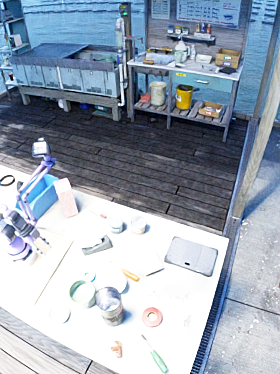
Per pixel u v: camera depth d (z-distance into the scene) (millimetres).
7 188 1687
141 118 4002
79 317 1082
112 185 2939
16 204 1473
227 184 2902
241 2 2761
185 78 3139
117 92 3642
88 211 1527
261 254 2238
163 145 3468
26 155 3407
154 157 3286
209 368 1600
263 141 1819
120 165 3189
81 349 983
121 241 1371
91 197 1608
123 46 3253
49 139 3664
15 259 1192
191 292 1155
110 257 1302
